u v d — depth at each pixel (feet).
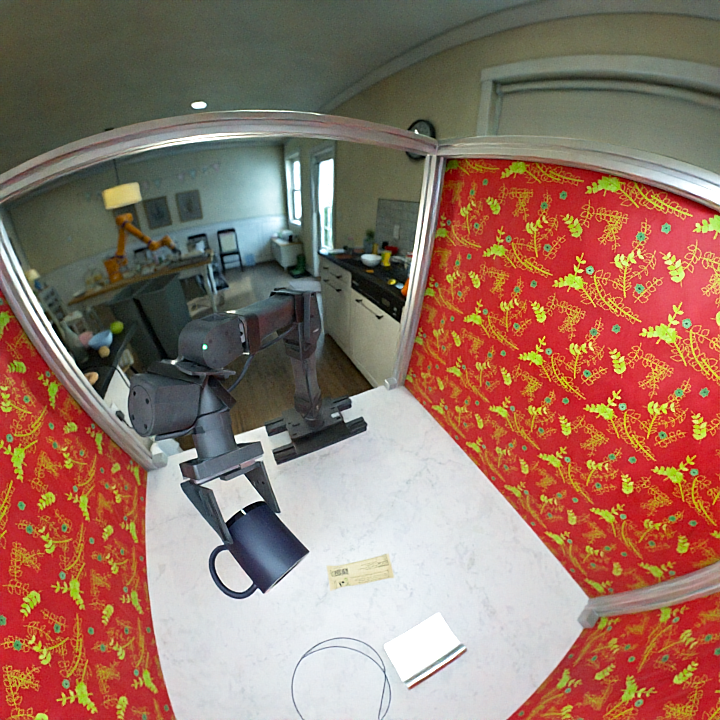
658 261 0.622
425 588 1.419
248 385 6.355
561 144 0.743
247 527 0.784
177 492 1.894
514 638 1.008
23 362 0.776
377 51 3.097
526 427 1.652
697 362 0.538
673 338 0.640
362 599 1.369
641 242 0.669
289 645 1.071
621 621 0.657
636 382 0.861
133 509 1.512
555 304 1.234
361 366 6.319
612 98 1.191
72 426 1.134
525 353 1.536
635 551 0.808
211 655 0.913
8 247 0.565
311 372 1.908
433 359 2.540
